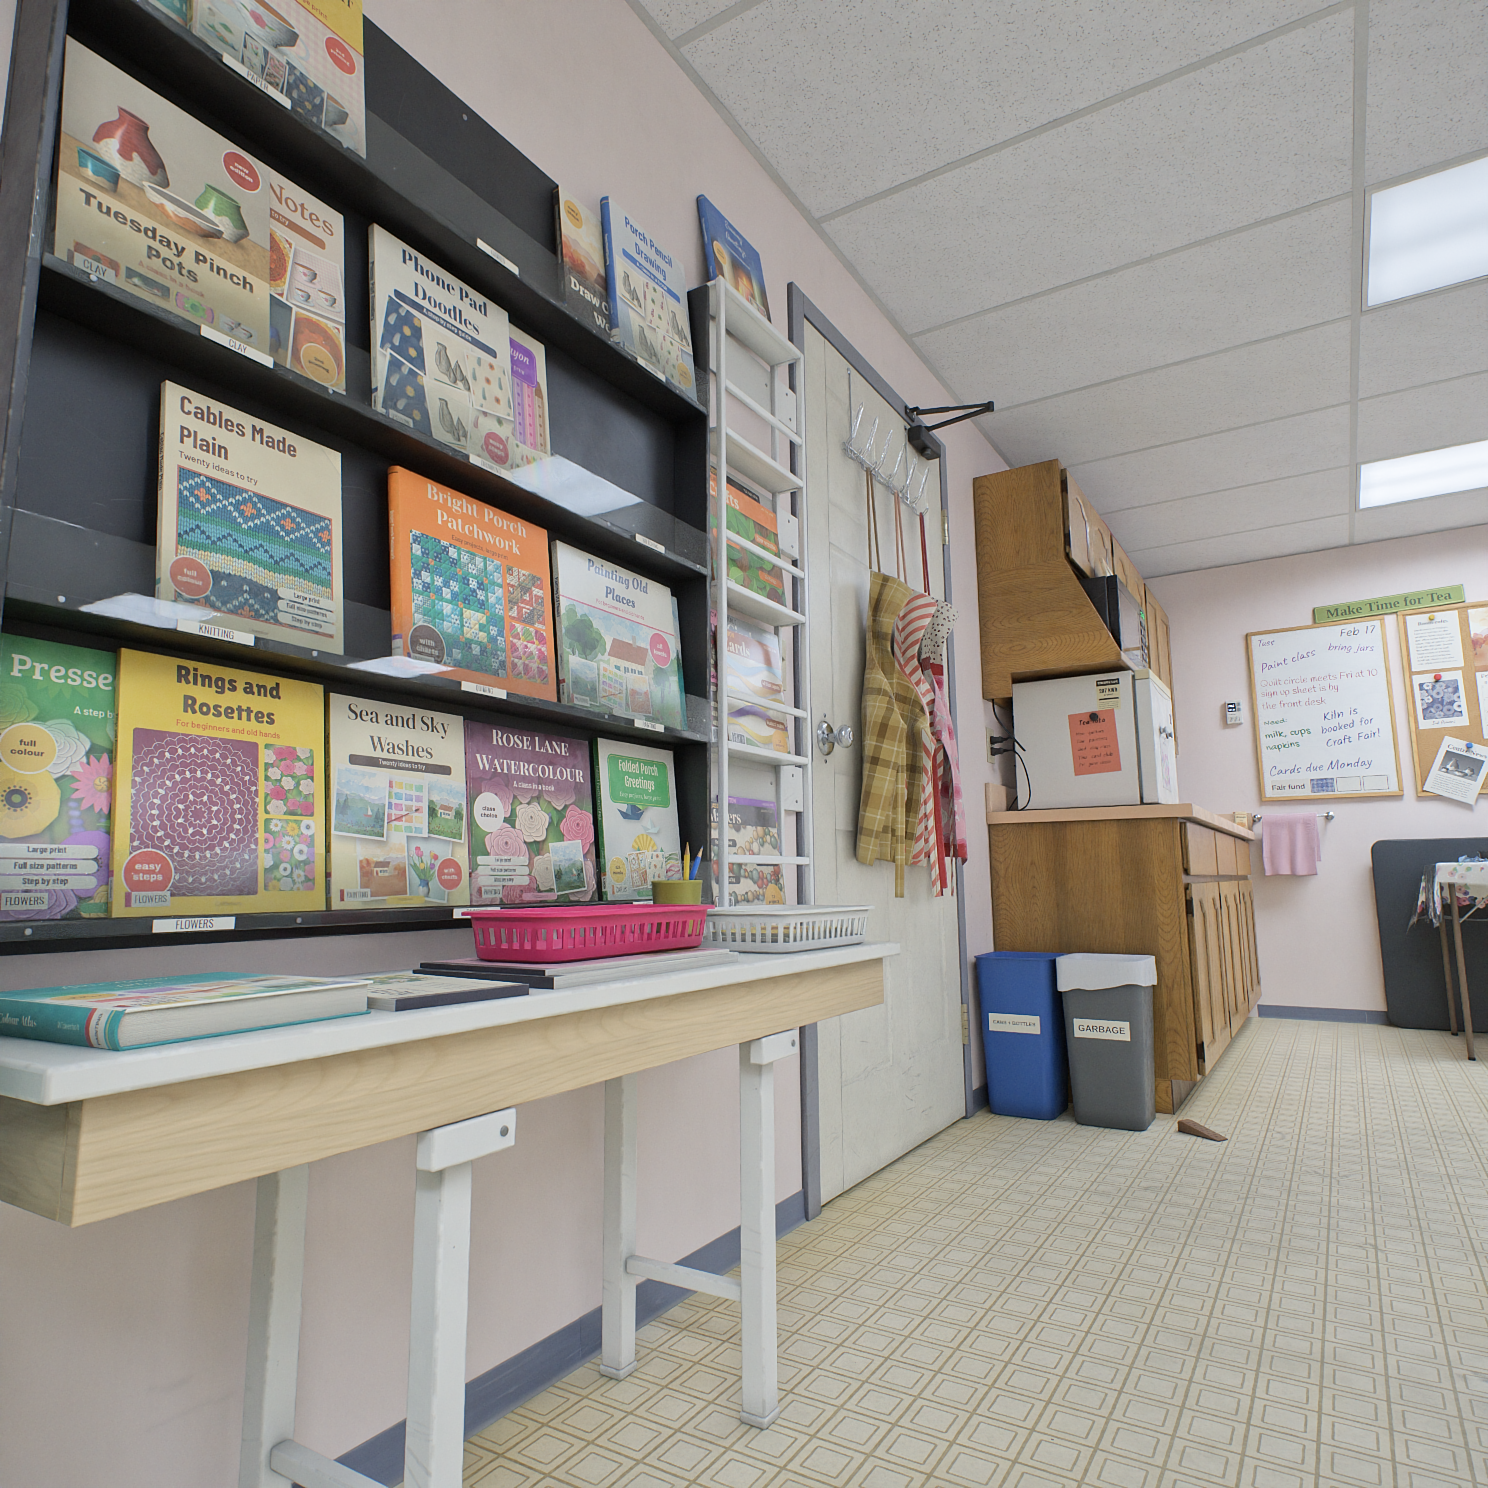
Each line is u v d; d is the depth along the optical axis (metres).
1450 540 4.586
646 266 1.689
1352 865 4.636
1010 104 2.047
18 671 0.844
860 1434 1.211
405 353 1.213
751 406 1.879
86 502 0.917
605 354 1.545
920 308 2.776
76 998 0.675
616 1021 1.015
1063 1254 1.784
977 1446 1.183
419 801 1.192
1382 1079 3.289
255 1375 0.931
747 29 1.861
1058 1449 1.176
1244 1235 1.871
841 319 2.535
